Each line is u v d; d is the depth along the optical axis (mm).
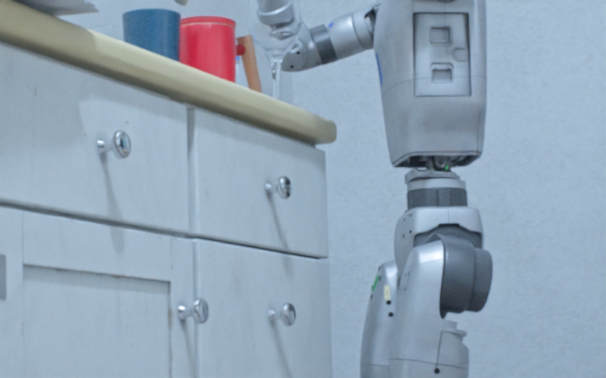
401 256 2310
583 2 3594
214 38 2238
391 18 2315
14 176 1648
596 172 3538
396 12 2305
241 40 2317
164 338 1913
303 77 3849
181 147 1981
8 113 1647
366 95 3778
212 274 2028
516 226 3596
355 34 2528
